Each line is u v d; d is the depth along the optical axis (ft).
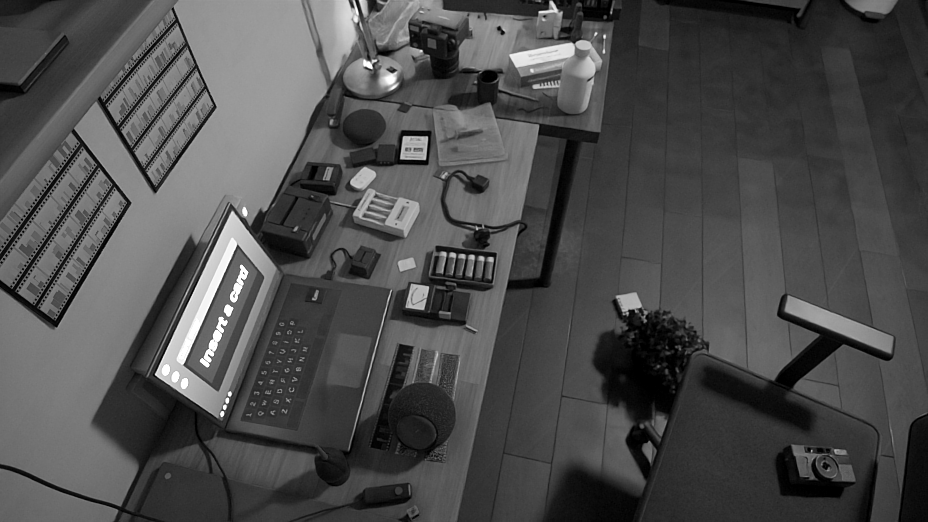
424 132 4.357
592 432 5.615
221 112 3.293
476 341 3.450
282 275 3.633
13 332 2.168
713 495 3.835
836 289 6.454
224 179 3.454
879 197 7.173
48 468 2.455
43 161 1.342
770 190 7.242
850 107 8.064
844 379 5.874
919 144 7.672
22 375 2.242
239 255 3.191
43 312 2.282
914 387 5.814
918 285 6.472
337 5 4.593
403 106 4.530
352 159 4.184
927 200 7.144
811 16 9.228
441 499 2.969
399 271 3.720
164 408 3.172
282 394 3.228
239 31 3.316
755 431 4.068
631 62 8.590
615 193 7.228
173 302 3.080
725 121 7.910
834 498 3.817
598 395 5.817
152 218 2.868
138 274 2.837
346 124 4.278
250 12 3.390
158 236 2.939
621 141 7.711
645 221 6.989
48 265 2.274
